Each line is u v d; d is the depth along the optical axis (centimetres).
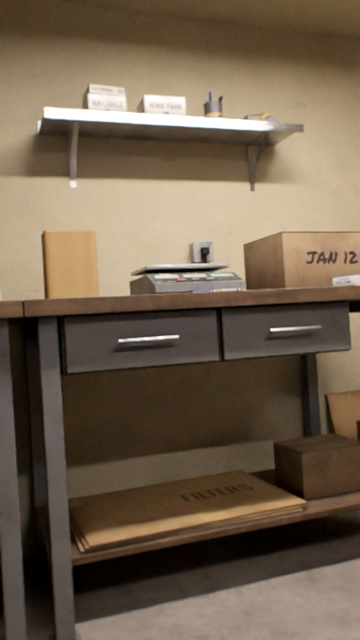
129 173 222.0
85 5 218.3
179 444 225.4
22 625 141.7
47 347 145.7
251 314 164.8
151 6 222.4
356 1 227.9
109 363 150.8
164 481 222.9
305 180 247.8
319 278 189.4
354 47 258.3
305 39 250.0
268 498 184.3
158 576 182.1
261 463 236.8
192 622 152.9
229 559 191.7
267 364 239.1
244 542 205.5
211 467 229.5
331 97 253.5
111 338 151.2
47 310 141.5
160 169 226.2
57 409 146.0
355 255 194.9
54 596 144.4
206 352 159.9
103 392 216.1
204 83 233.6
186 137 224.2
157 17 227.8
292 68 247.4
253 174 236.2
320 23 243.4
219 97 220.4
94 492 213.9
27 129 209.8
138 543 159.1
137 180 223.0
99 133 213.4
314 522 221.1
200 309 159.9
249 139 231.5
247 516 171.1
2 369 141.9
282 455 199.9
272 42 244.5
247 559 190.8
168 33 229.1
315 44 251.6
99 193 217.9
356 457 194.4
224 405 232.2
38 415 200.6
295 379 243.3
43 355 145.3
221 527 167.5
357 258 195.3
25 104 209.9
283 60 246.0
